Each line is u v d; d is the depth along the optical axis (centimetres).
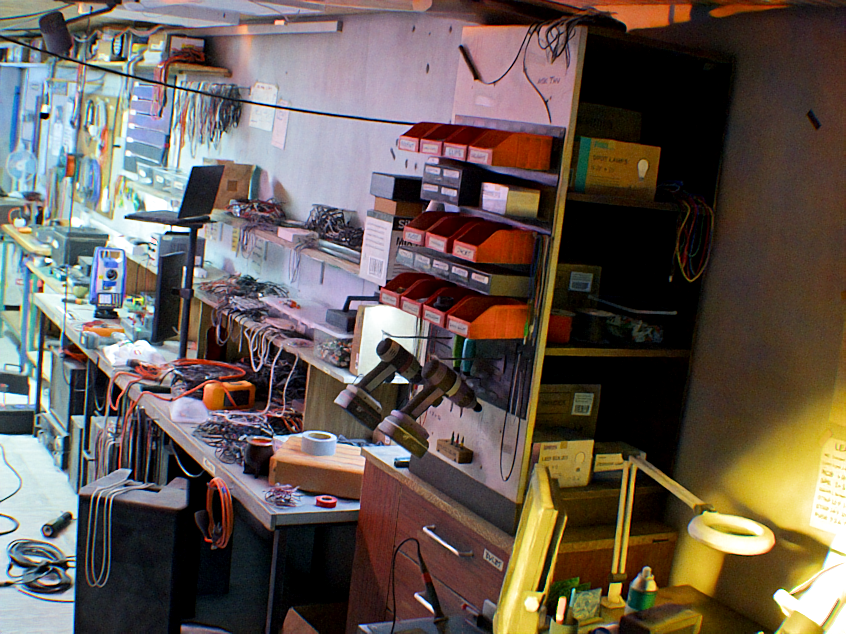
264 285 515.4
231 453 379.4
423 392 281.3
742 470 284.1
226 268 586.1
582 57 265.3
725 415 290.0
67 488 569.2
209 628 438.7
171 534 382.0
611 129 308.9
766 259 279.1
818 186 264.9
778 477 273.6
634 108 320.5
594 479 300.4
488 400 292.8
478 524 290.6
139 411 424.1
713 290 294.9
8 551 473.8
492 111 294.7
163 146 663.7
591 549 288.4
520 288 273.6
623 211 324.1
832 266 261.0
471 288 276.2
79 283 650.6
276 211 506.8
